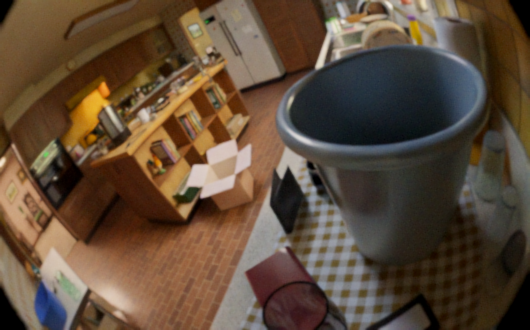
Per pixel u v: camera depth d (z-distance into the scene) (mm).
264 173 2359
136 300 1634
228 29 3823
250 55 4093
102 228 2937
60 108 2785
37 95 2163
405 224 242
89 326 1201
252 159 2649
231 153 2240
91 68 3326
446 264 275
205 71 2856
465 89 227
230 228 1956
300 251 451
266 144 2771
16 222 3629
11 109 1685
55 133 2498
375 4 1707
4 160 3139
